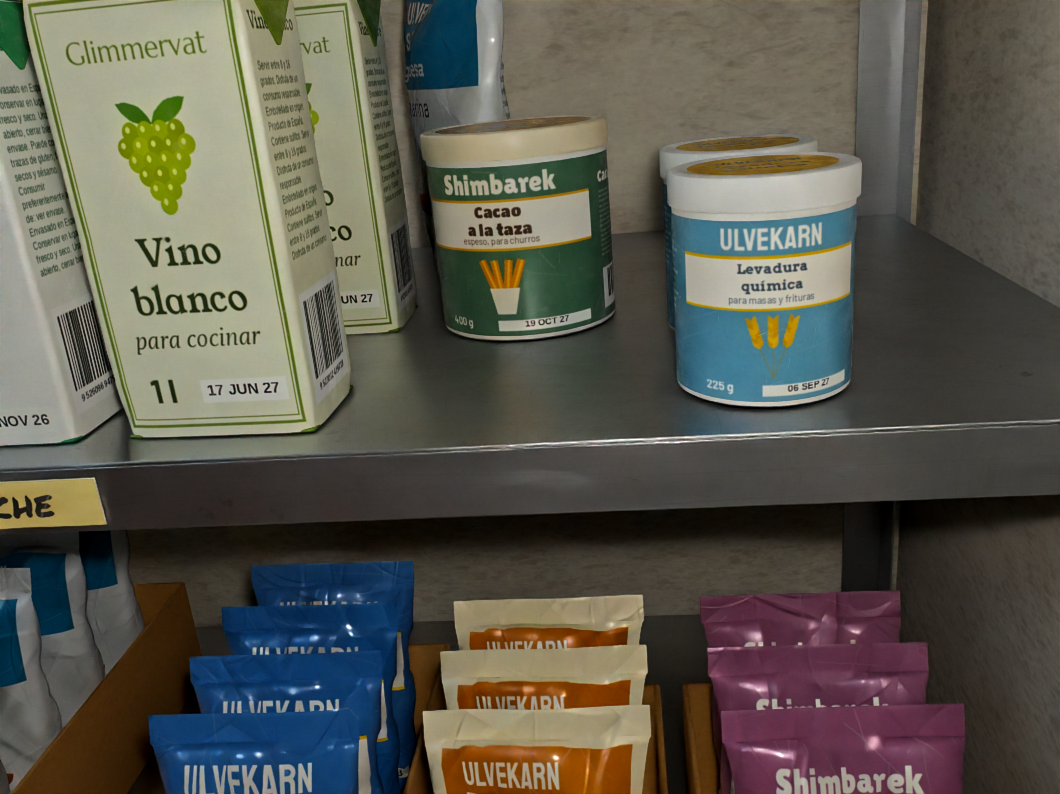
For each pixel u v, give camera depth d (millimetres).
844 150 747
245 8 348
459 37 577
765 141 467
